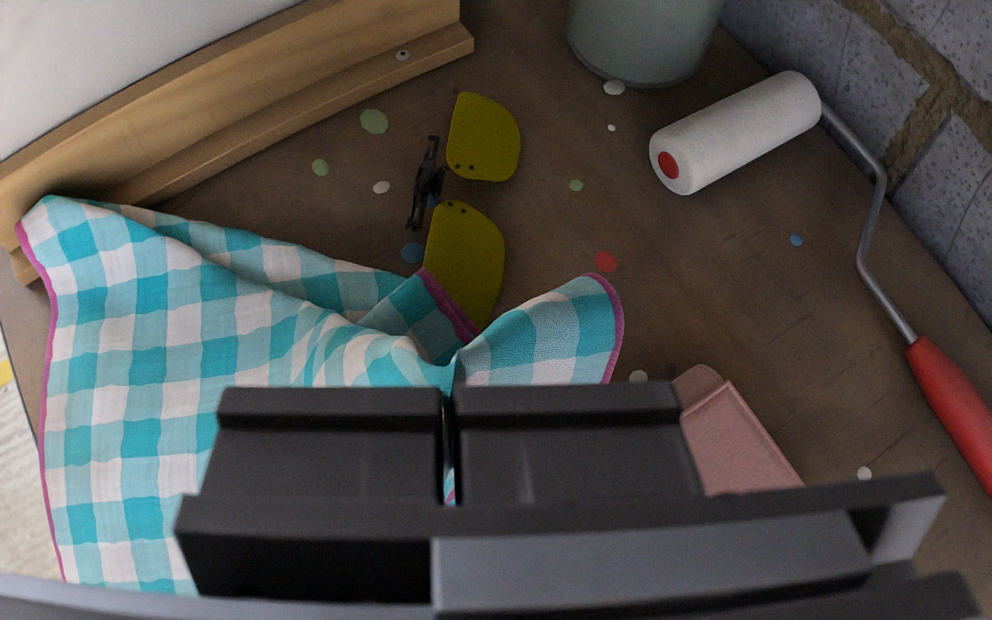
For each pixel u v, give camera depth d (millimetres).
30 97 278
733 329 345
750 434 292
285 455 78
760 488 282
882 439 326
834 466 320
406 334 314
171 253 324
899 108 354
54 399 304
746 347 342
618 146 385
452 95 392
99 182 333
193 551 65
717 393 300
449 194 366
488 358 182
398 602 70
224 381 311
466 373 177
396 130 380
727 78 412
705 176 352
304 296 332
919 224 382
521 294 346
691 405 297
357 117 383
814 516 68
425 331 317
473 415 82
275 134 367
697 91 406
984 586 297
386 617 64
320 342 261
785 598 62
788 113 365
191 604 62
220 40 325
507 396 85
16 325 321
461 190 367
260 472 75
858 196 384
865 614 58
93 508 281
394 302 312
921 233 384
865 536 72
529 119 388
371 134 378
